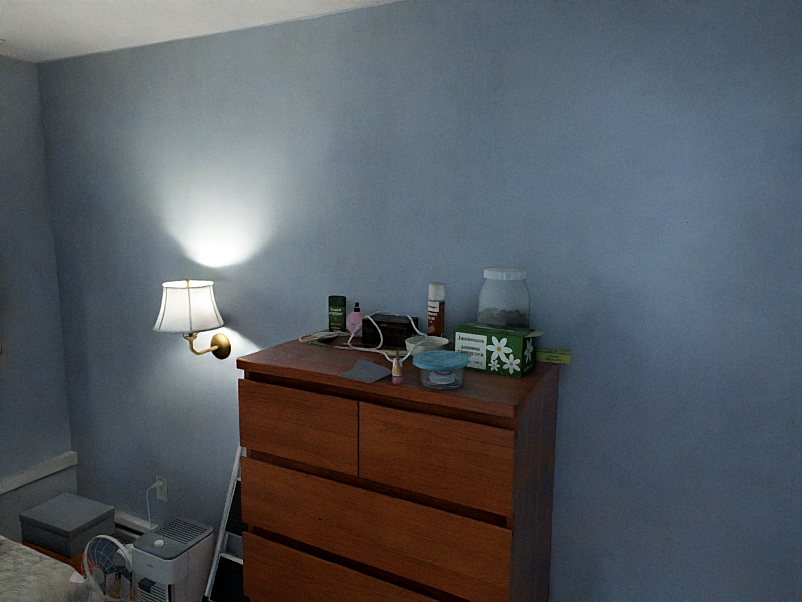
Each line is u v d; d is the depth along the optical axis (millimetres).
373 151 1806
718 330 1421
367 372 1358
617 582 1625
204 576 2134
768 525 1430
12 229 2481
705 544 1503
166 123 2212
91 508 2385
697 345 1447
